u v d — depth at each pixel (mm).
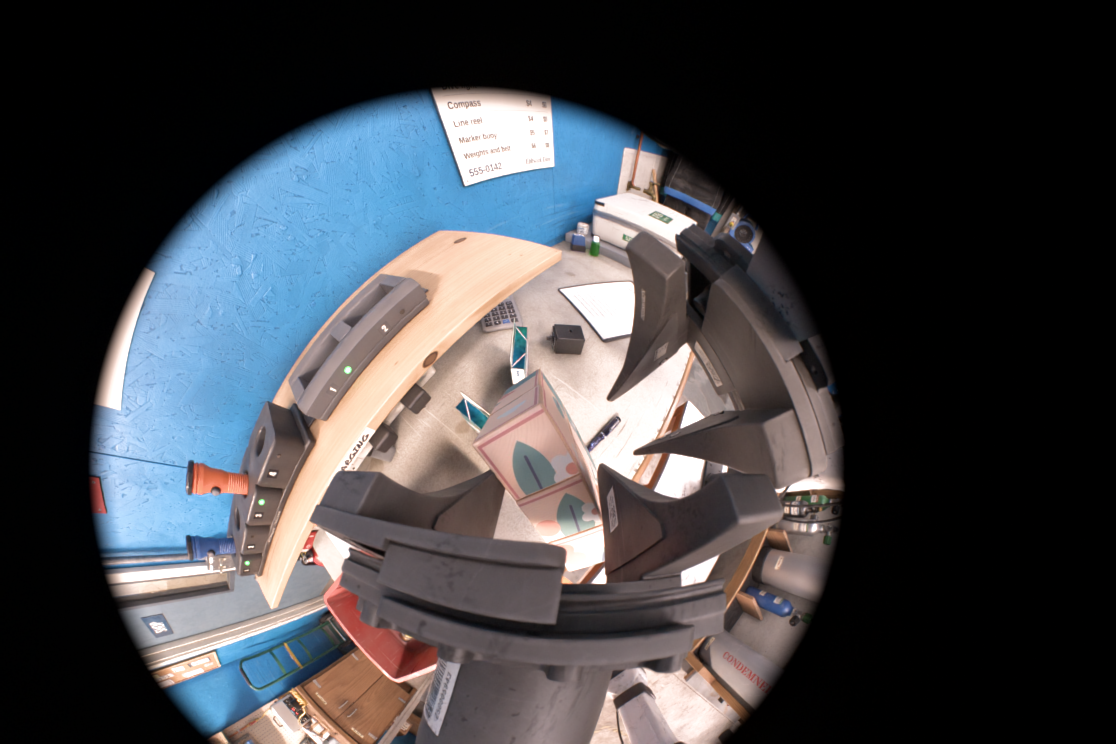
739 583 306
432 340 203
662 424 337
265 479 184
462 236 235
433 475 451
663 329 52
